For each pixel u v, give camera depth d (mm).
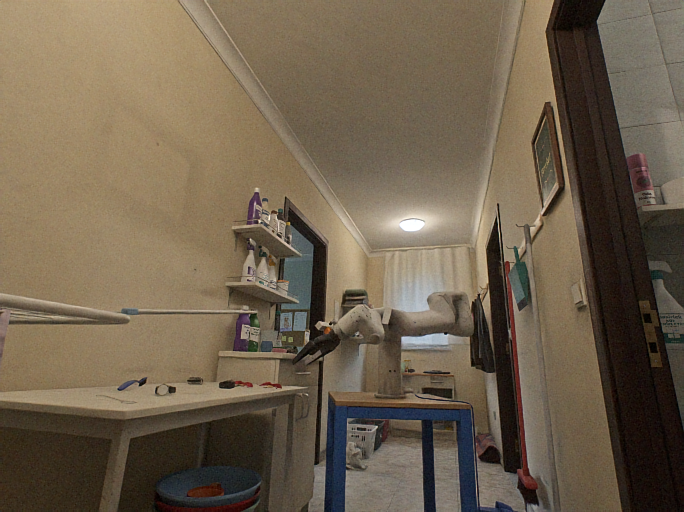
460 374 4941
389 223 4626
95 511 1234
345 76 2295
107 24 1374
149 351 1489
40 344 1094
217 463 1762
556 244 1427
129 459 1373
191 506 1213
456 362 4996
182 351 1673
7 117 1040
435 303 1312
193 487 1489
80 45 1265
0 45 1032
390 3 1824
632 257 1039
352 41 2046
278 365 1812
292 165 3026
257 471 1697
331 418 1597
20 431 1032
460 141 2910
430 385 4679
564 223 1320
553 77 1321
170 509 1218
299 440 2005
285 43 2073
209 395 1081
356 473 2983
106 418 729
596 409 1113
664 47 1403
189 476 1500
